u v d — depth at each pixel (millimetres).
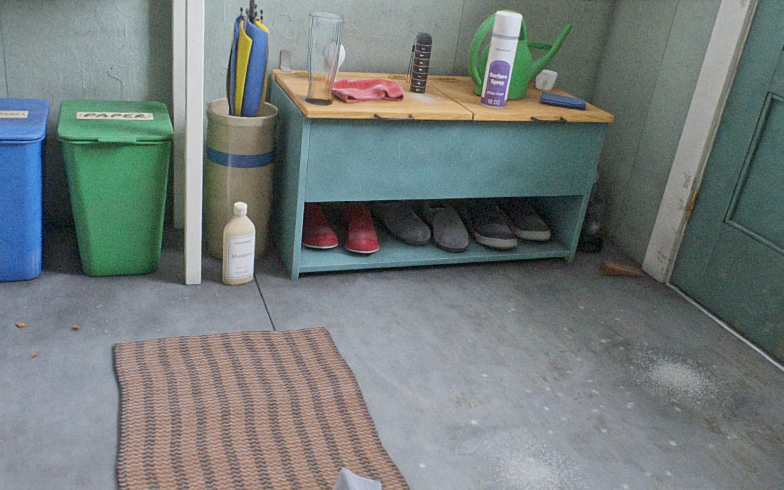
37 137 1563
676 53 2037
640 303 1978
